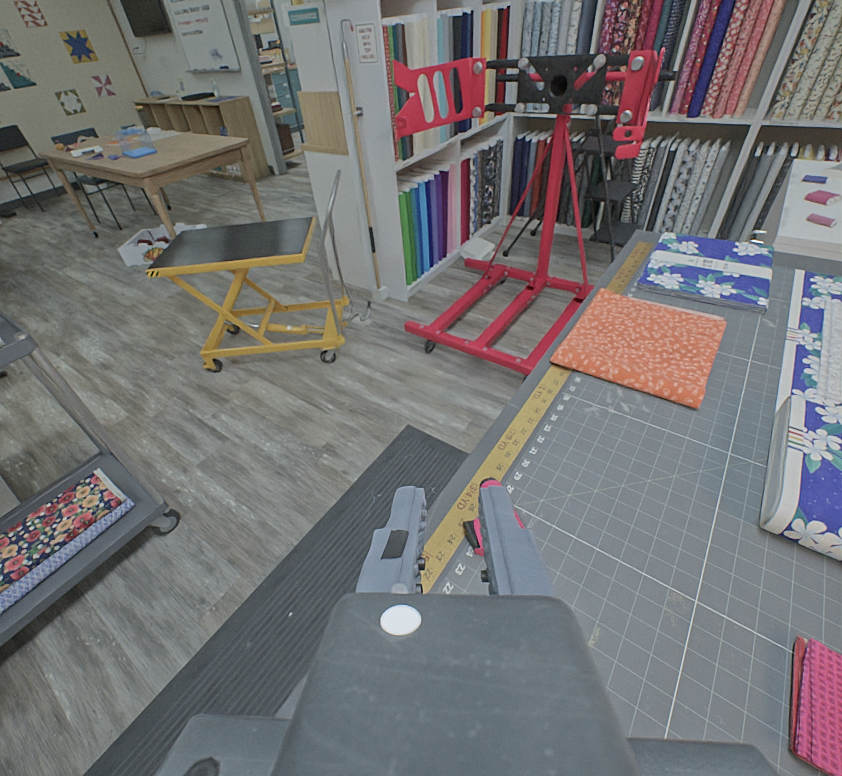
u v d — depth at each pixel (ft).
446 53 7.339
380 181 7.442
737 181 7.945
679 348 2.383
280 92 21.611
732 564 1.514
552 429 2.054
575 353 2.348
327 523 5.132
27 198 17.000
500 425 2.105
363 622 0.169
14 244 13.750
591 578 1.523
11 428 7.008
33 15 15.386
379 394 6.799
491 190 10.323
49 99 16.472
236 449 6.199
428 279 9.374
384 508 5.205
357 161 7.493
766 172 7.656
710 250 3.103
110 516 4.768
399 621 0.167
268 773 0.183
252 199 15.009
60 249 13.024
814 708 1.157
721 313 2.621
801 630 1.346
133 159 10.040
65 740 3.789
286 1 22.543
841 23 6.400
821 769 1.098
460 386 6.764
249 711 3.794
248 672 4.023
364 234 8.430
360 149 7.174
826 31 6.352
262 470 5.863
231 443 6.298
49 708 3.984
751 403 2.061
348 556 4.784
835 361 2.197
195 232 7.157
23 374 8.151
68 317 9.701
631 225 8.804
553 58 5.822
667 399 2.130
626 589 1.484
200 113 16.735
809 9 6.904
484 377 6.872
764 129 8.011
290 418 6.577
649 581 1.497
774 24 6.676
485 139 9.879
